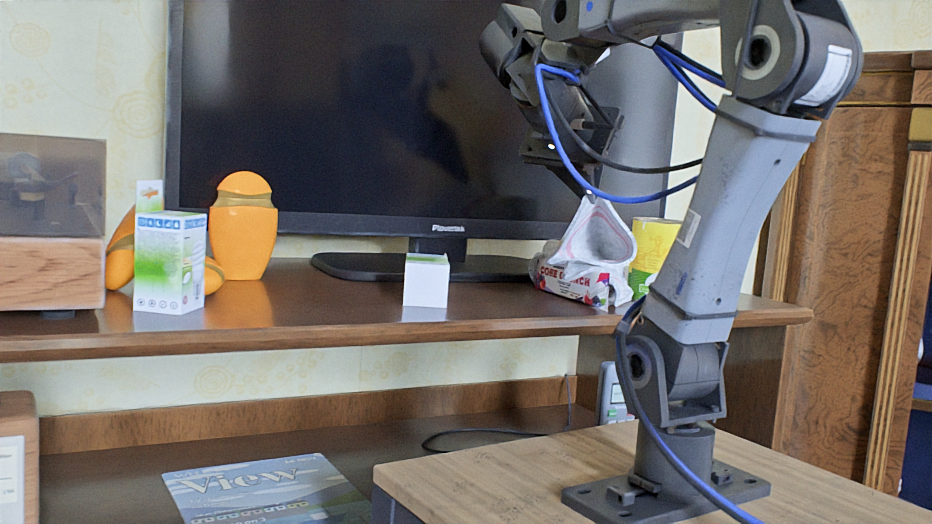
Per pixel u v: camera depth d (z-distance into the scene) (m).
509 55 0.840
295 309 0.796
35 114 1.027
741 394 1.109
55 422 1.050
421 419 1.298
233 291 0.868
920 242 1.472
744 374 1.105
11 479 0.684
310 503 0.952
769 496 0.708
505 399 1.379
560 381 1.429
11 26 1.001
